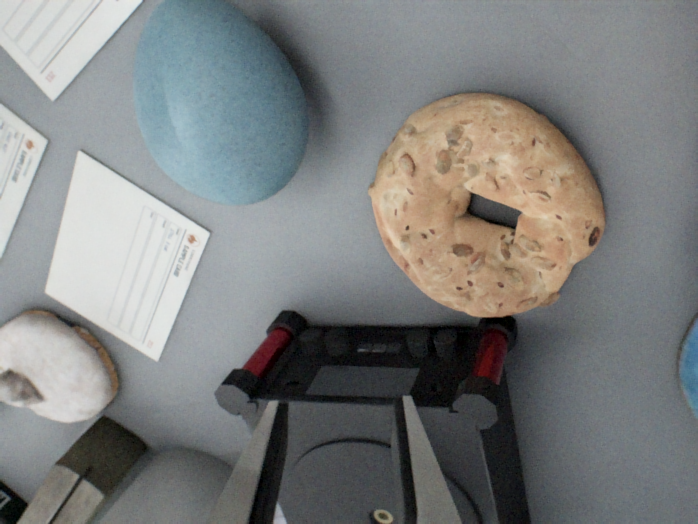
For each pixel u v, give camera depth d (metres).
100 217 0.294
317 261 0.278
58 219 0.303
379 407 0.235
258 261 0.285
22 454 0.405
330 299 0.286
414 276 0.234
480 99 0.207
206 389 0.334
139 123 0.200
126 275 0.308
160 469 0.348
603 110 0.218
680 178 0.223
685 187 0.224
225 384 0.248
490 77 0.222
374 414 0.237
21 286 0.331
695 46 0.202
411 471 0.097
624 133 0.220
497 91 0.224
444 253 0.227
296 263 0.281
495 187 0.212
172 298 0.307
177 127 0.191
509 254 0.231
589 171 0.217
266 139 0.201
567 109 0.221
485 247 0.229
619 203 0.232
